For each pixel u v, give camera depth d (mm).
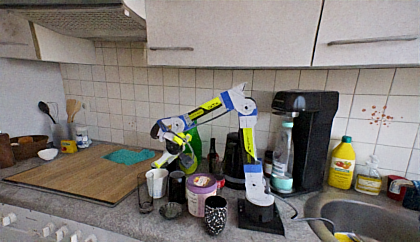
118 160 1165
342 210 888
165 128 741
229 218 739
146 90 1287
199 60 789
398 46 597
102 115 1451
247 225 688
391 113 901
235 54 739
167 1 785
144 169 1066
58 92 1482
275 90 1027
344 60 639
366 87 908
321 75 950
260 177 689
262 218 702
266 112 1063
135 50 1253
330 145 998
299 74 978
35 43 1064
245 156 684
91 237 782
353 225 900
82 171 1045
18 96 1292
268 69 1019
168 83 1224
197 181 754
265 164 1029
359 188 945
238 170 905
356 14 611
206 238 653
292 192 881
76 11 849
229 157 835
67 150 1281
